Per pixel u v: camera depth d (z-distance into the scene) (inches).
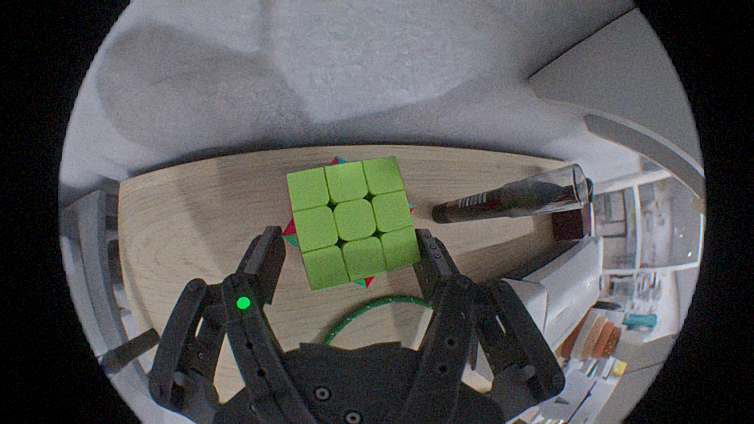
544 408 8.77
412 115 5.66
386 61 3.34
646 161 3.44
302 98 4.13
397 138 7.26
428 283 3.48
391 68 3.56
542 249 8.19
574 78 2.28
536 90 3.38
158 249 3.81
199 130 3.93
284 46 2.47
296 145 6.62
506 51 2.80
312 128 5.67
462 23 2.29
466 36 2.60
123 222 3.14
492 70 3.50
